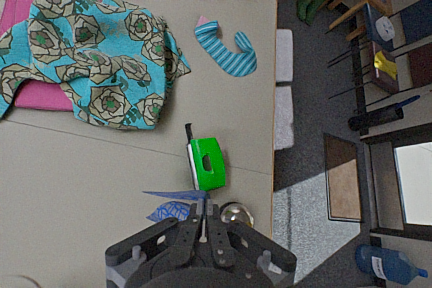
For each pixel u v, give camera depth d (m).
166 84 0.407
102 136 0.362
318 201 1.940
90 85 0.311
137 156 0.382
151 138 0.400
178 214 0.240
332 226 1.956
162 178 0.394
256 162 0.502
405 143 2.185
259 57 0.583
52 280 0.295
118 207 0.351
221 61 0.513
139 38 0.385
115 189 0.355
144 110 0.365
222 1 0.562
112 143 0.367
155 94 0.378
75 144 0.342
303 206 1.842
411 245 1.872
